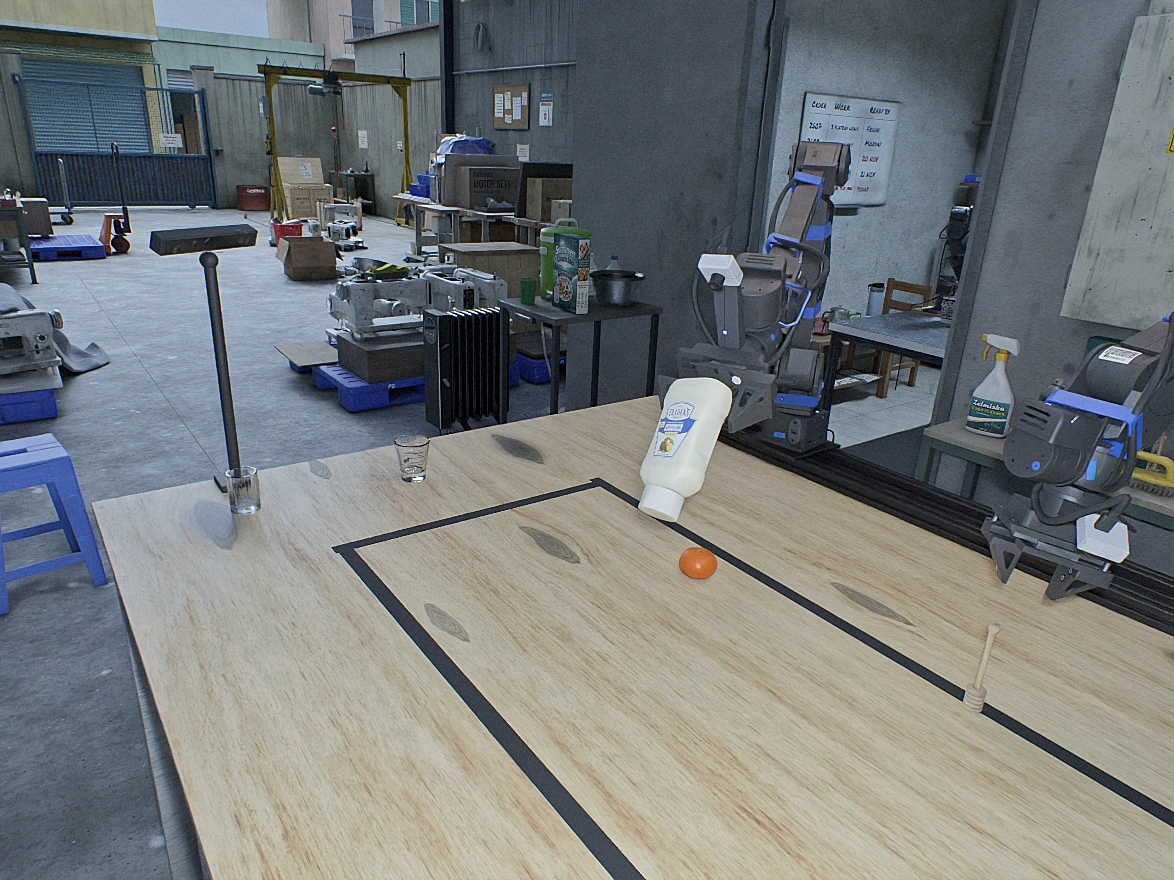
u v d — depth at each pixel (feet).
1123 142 5.974
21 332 13.213
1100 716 2.867
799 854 2.247
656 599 3.483
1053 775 2.580
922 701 2.904
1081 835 2.354
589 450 5.148
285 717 2.685
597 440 5.328
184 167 47.435
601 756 2.575
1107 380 2.496
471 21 36.667
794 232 3.462
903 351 9.822
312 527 3.985
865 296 17.653
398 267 25.529
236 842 2.207
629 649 3.129
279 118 49.942
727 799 2.426
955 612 3.485
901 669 3.080
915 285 16.896
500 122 36.102
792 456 4.867
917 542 4.107
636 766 2.540
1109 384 2.491
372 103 47.107
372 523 4.053
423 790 2.410
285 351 16.010
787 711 2.820
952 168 18.130
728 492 4.607
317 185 44.033
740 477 4.827
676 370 11.308
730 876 2.170
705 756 2.594
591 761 2.552
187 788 2.380
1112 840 2.341
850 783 2.510
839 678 3.011
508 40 34.516
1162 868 2.255
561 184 23.163
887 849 2.276
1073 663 3.165
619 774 2.504
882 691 2.948
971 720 2.817
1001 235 7.344
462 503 4.319
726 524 4.211
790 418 4.937
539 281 18.117
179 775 2.444
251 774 2.442
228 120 48.300
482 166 26.929
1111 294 6.216
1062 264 6.968
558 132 32.762
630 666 3.027
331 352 16.086
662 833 2.296
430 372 12.832
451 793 2.403
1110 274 6.197
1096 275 6.277
